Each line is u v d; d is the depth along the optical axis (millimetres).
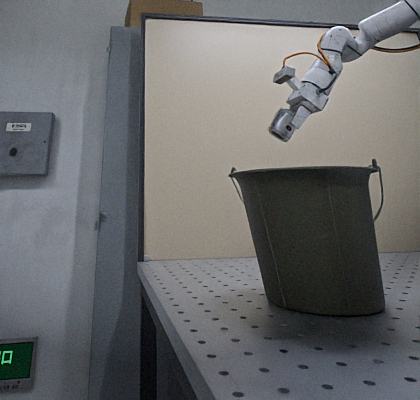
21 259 1567
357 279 605
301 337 501
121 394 1108
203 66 1563
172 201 1279
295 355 443
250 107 1499
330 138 1481
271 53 1645
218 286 810
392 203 1385
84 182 1753
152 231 1223
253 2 2453
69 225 1655
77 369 1417
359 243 629
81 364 1426
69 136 1851
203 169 1348
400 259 1143
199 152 1377
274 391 360
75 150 1821
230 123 1452
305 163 1414
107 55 2106
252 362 426
